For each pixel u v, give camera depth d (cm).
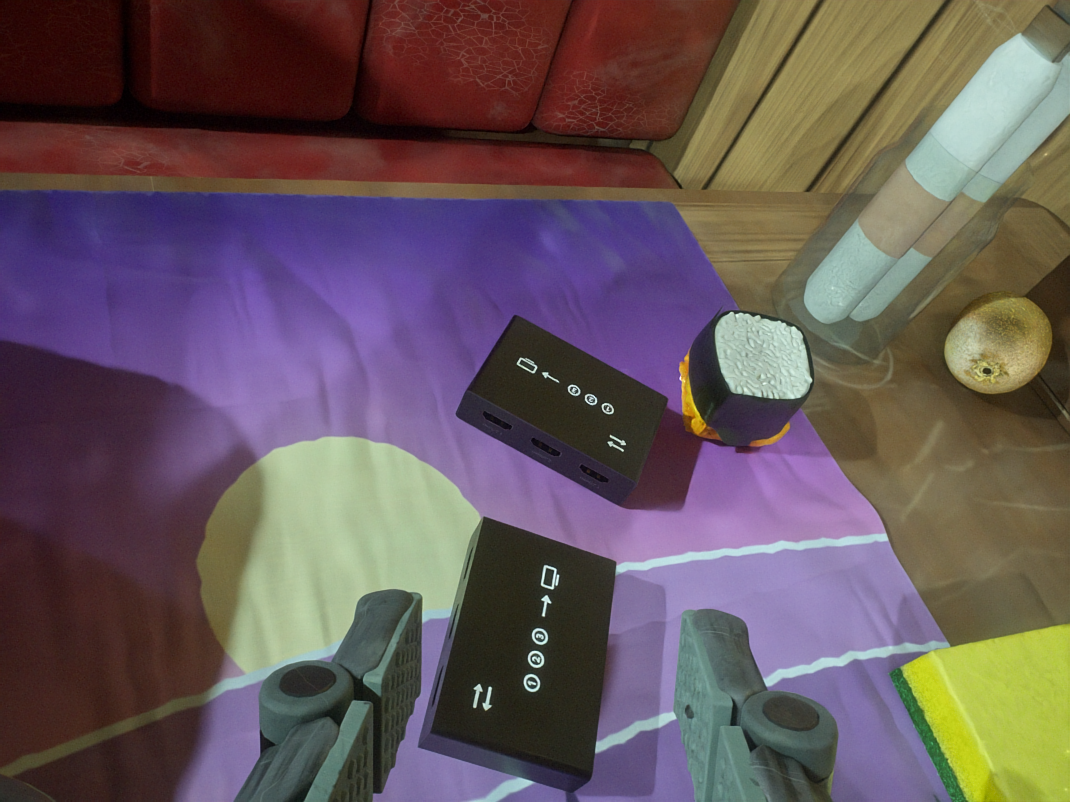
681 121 112.9
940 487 46.0
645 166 113.0
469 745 27.1
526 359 38.1
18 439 30.3
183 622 28.3
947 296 58.7
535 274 45.2
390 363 38.2
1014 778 32.3
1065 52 37.2
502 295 43.4
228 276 38.1
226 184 41.9
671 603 35.3
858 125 91.8
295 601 30.1
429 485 34.9
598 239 49.0
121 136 83.2
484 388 36.2
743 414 39.8
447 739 27.0
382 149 95.9
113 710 26.0
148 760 25.6
